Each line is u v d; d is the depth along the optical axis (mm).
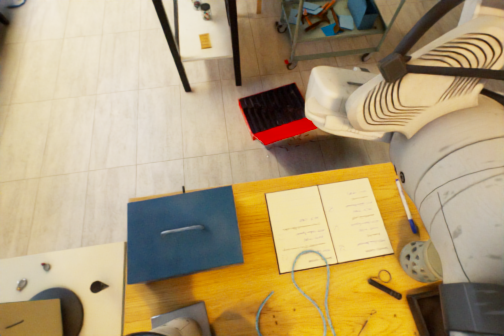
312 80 239
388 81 153
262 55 2100
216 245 586
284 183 735
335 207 702
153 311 615
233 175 1712
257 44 2144
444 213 131
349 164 1744
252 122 1844
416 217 700
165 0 2339
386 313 614
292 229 679
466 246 116
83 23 2229
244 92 1962
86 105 1915
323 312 615
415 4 2328
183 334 471
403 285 637
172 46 1580
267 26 2221
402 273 647
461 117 153
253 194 722
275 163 1745
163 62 2070
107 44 2140
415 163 163
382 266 653
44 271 759
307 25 1891
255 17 2261
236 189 728
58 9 2293
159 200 624
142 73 2028
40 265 765
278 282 639
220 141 1806
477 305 106
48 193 1663
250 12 2284
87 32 2190
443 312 116
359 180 731
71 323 699
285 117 1812
